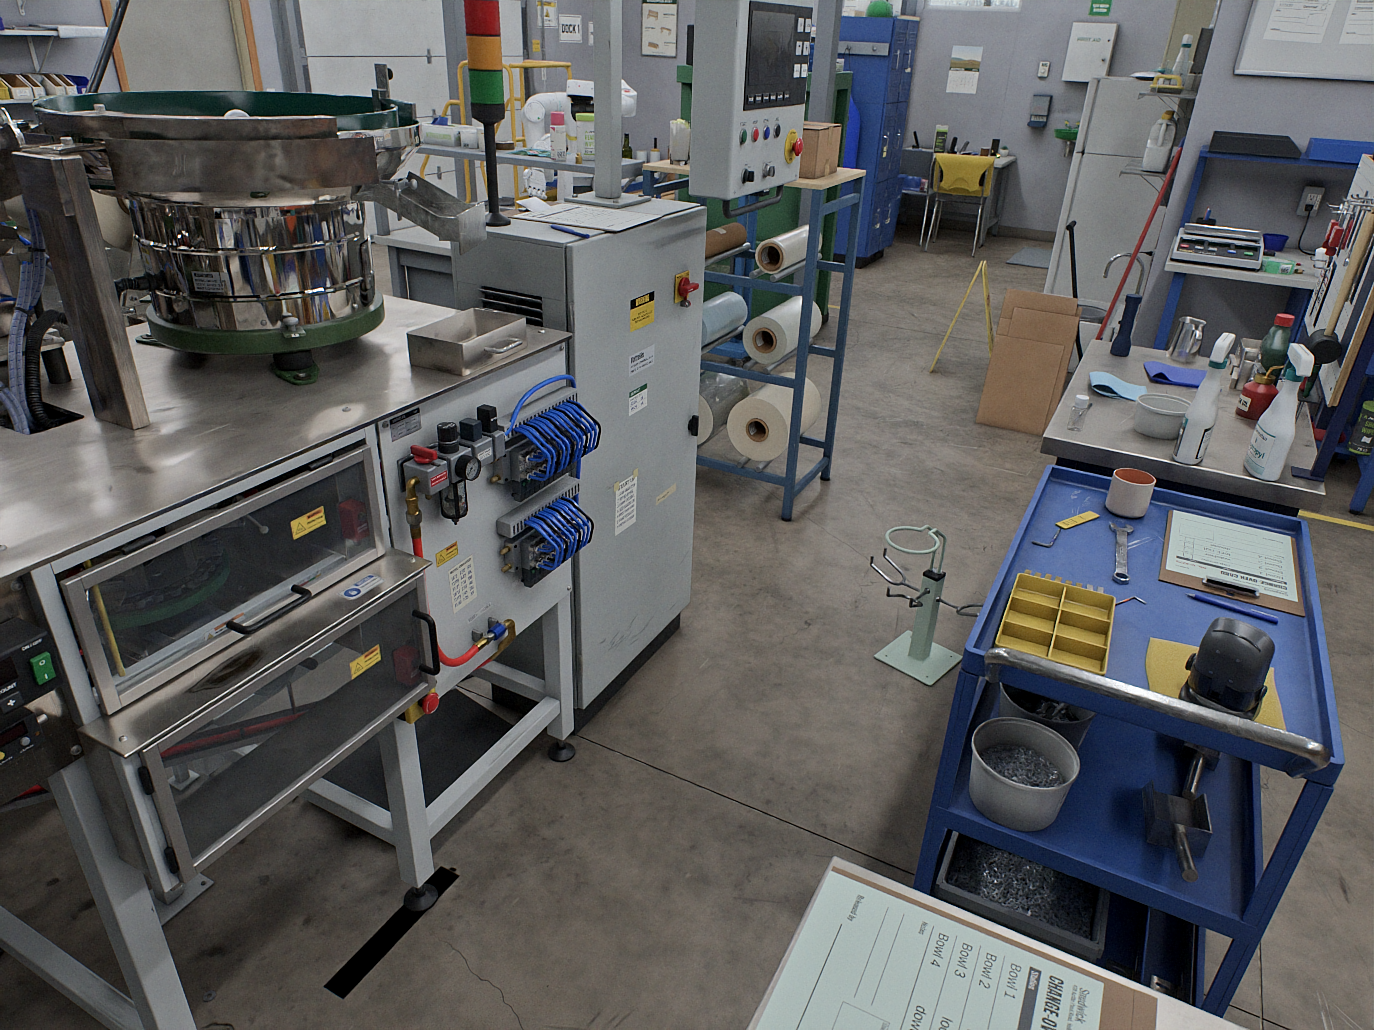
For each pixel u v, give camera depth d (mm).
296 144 1302
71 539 1078
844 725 2539
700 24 1825
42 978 1616
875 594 3144
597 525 2217
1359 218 2085
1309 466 1993
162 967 1373
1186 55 4913
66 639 1085
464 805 2011
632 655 2582
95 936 1876
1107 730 1773
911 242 8641
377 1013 1754
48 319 1499
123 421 1364
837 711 2591
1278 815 2300
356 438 1414
